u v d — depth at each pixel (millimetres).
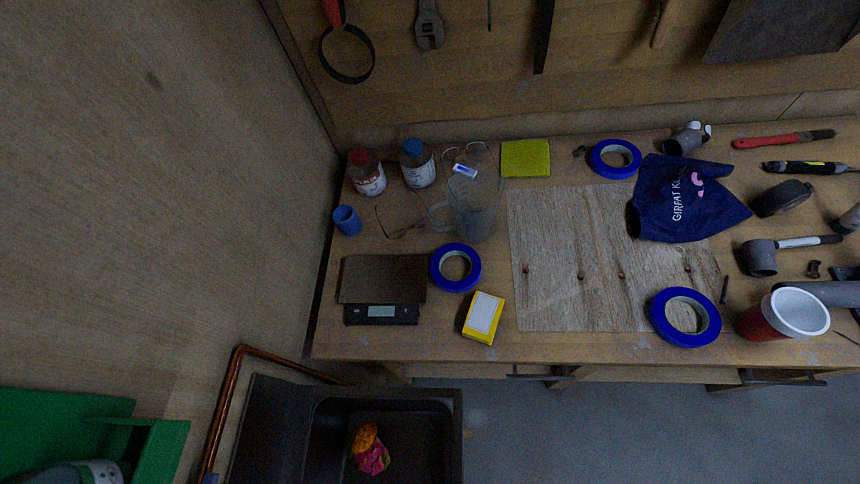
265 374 693
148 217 455
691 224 812
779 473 1261
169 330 480
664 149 921
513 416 1462
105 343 397
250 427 628
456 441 704
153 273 459
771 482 1252
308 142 912
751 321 650
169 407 476
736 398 1386
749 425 1339
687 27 717
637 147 947
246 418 619
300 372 829
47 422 331
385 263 856
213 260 565
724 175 818
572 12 700
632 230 826
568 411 1443
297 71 857
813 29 673
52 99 355
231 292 604
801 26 671
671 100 873
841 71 789
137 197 441
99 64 401
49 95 352
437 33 731
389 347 777
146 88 459
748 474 1271
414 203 958
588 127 978
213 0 586
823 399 1347
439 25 716
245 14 670
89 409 367
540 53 746
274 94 760
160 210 473
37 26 344
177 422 369
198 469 521
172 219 491
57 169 357
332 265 899
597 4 685
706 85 832
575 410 1442
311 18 730
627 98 873
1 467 298
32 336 332
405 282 824
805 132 879
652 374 1272
